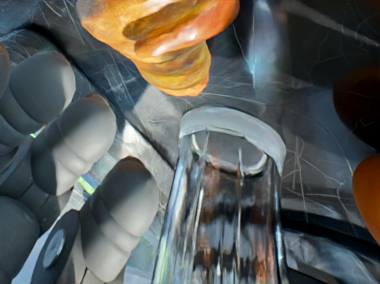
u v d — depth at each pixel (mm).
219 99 224
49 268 70
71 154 70
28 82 60
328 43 166
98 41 232
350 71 172
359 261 261
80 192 362
